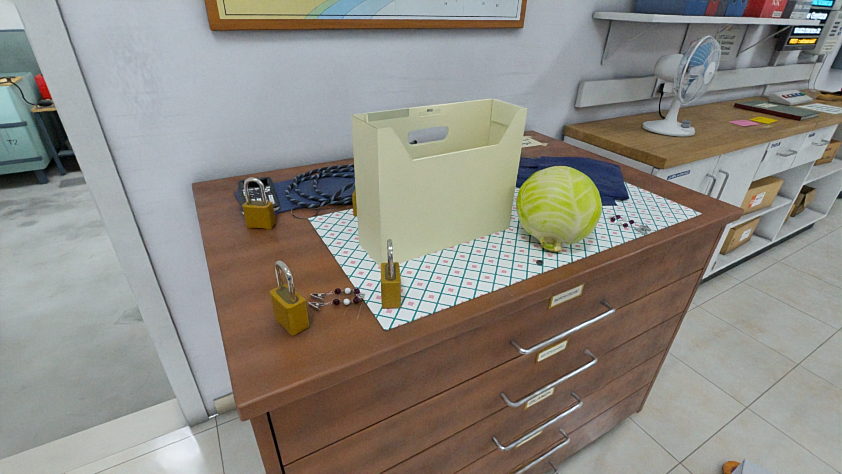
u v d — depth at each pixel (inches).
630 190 43.72
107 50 34.96
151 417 57.86
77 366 65.28
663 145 58.65
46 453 52.76
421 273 29.47
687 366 68.79
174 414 58.40
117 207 40.22
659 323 45.20
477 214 32.63
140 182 40.73
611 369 44.15
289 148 46.70
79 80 34.50
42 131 125.07
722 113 78.05
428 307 26.24
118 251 42.05
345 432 25.91
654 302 41.72
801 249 103.72
